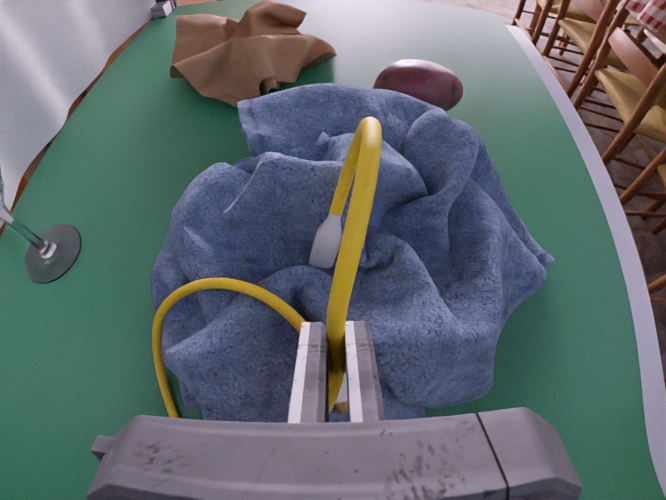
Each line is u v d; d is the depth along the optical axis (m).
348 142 0.222
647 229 1.167
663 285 0.756
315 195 0.194
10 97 0.294
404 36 0.461
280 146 0.244
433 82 0.307
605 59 0.924
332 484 0.063
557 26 1.217
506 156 0.344
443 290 0.215
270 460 0.069
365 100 0.249
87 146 0.364
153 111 0.386
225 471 0.066
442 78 0.310
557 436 0.078
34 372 0.243
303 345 0.125
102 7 0.408
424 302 0.184
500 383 0.241
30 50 0.304
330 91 0.256
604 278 0.278
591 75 1.010
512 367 0.246
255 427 0.077
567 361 0.245
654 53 1.954
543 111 0.384
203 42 0.396
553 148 0.353
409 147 0.247
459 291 0.208
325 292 0.206
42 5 0.304
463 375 0.196
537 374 0.242
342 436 0.074
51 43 0.333
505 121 0.371
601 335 0.254
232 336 0.175
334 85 0.260
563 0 1.098
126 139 0.365
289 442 0.073
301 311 0.205
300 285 0.204
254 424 0.078
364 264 0.207
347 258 0.110
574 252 0.291
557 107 0.390
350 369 0.111
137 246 0.299
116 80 0.428
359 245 0.109
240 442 0.073
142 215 0.314
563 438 0.217
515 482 0.059
